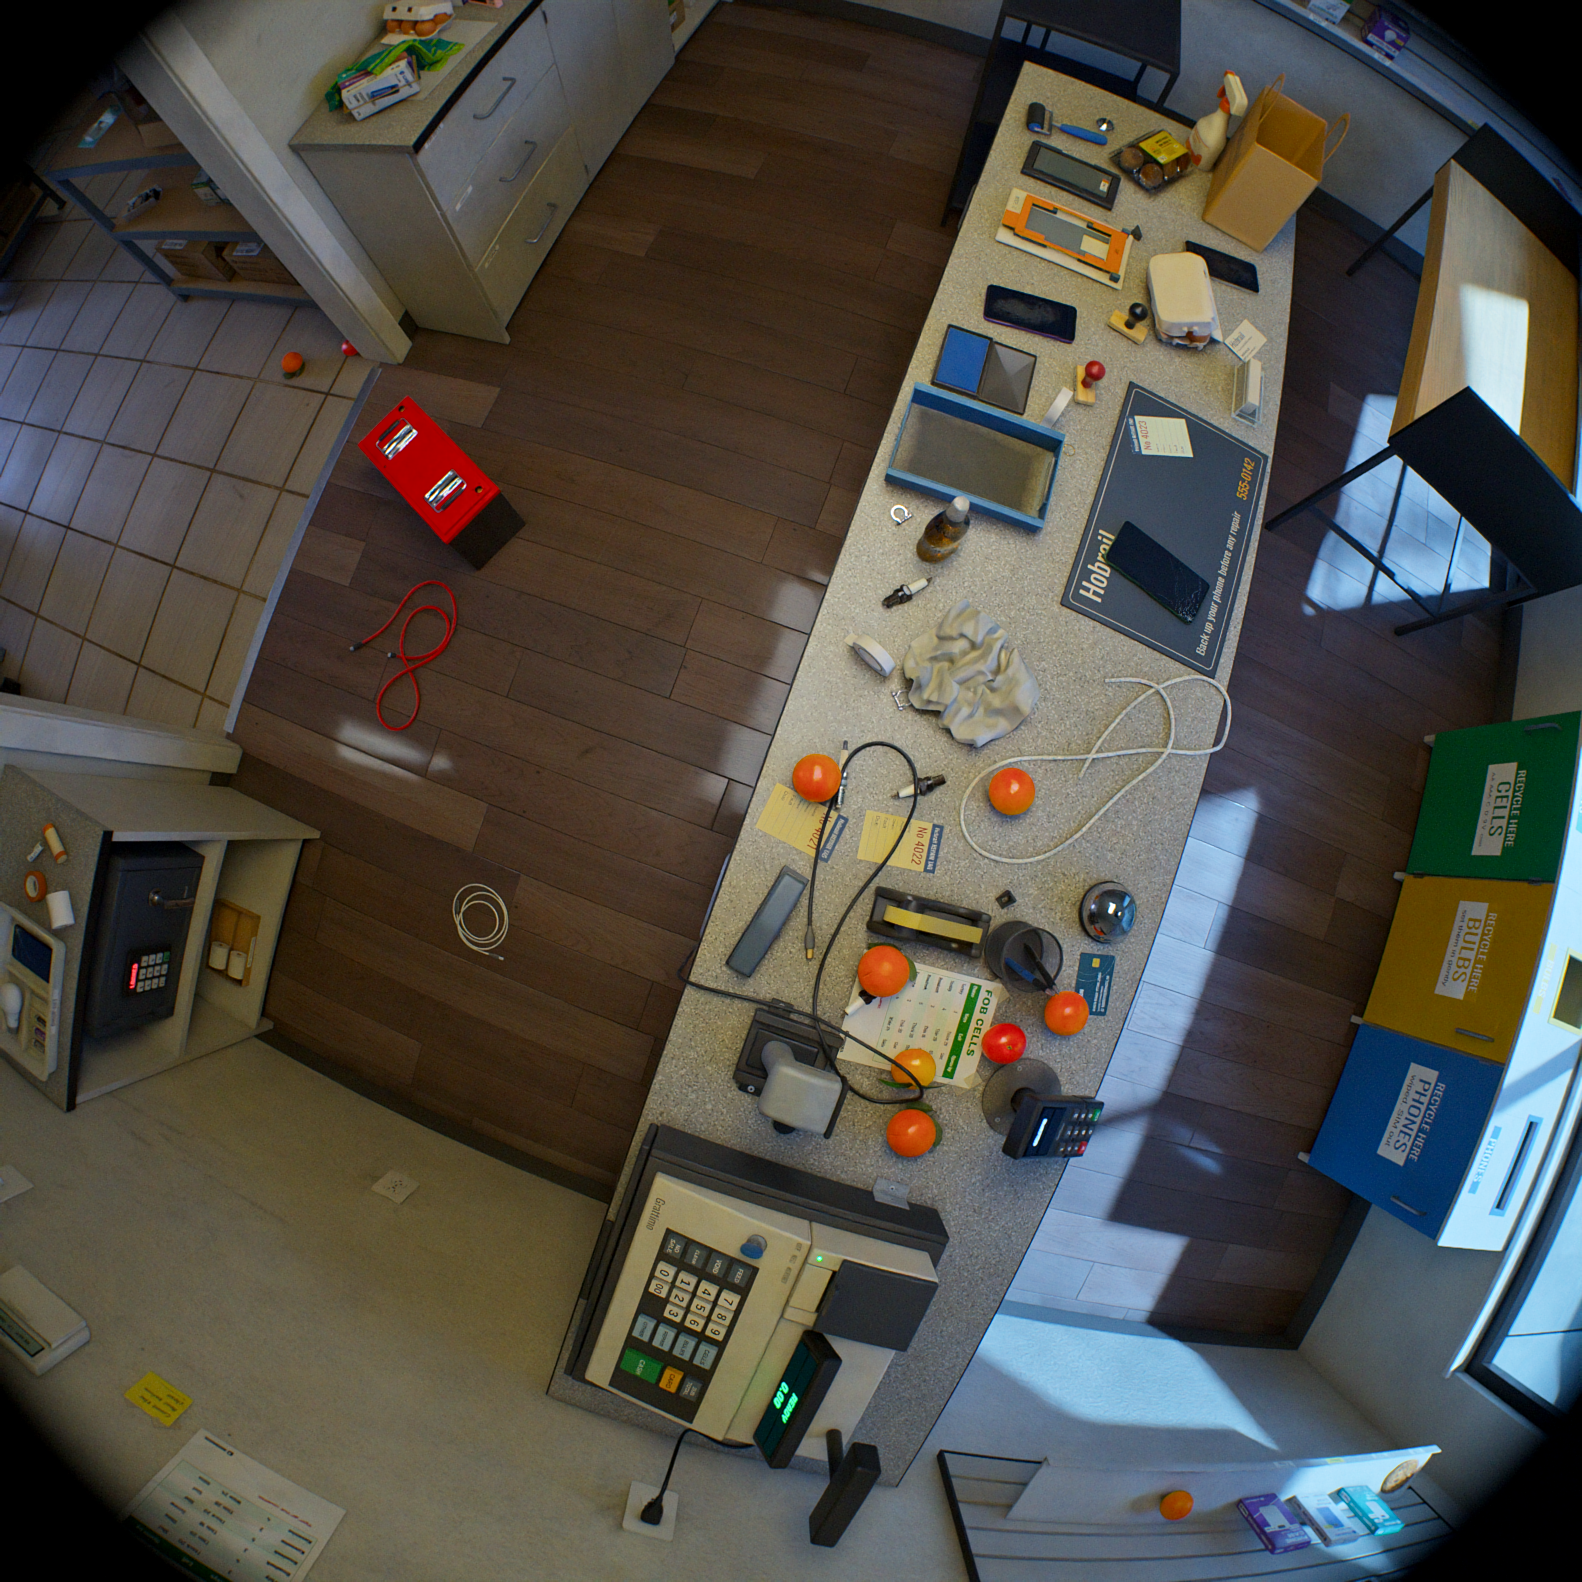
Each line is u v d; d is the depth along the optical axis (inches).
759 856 46.76
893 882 46.83
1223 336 48.75
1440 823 76.93
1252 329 48.83
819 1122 38.47
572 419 84.38
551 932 82.20
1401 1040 72.13
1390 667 85.07
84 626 82.42
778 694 83.57
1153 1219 81.95
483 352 84.58
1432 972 70.98
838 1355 37.30
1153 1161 82.23
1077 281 48.66
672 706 83.31
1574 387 57.05
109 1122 48.63
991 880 46.93
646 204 85.73
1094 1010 46.69
